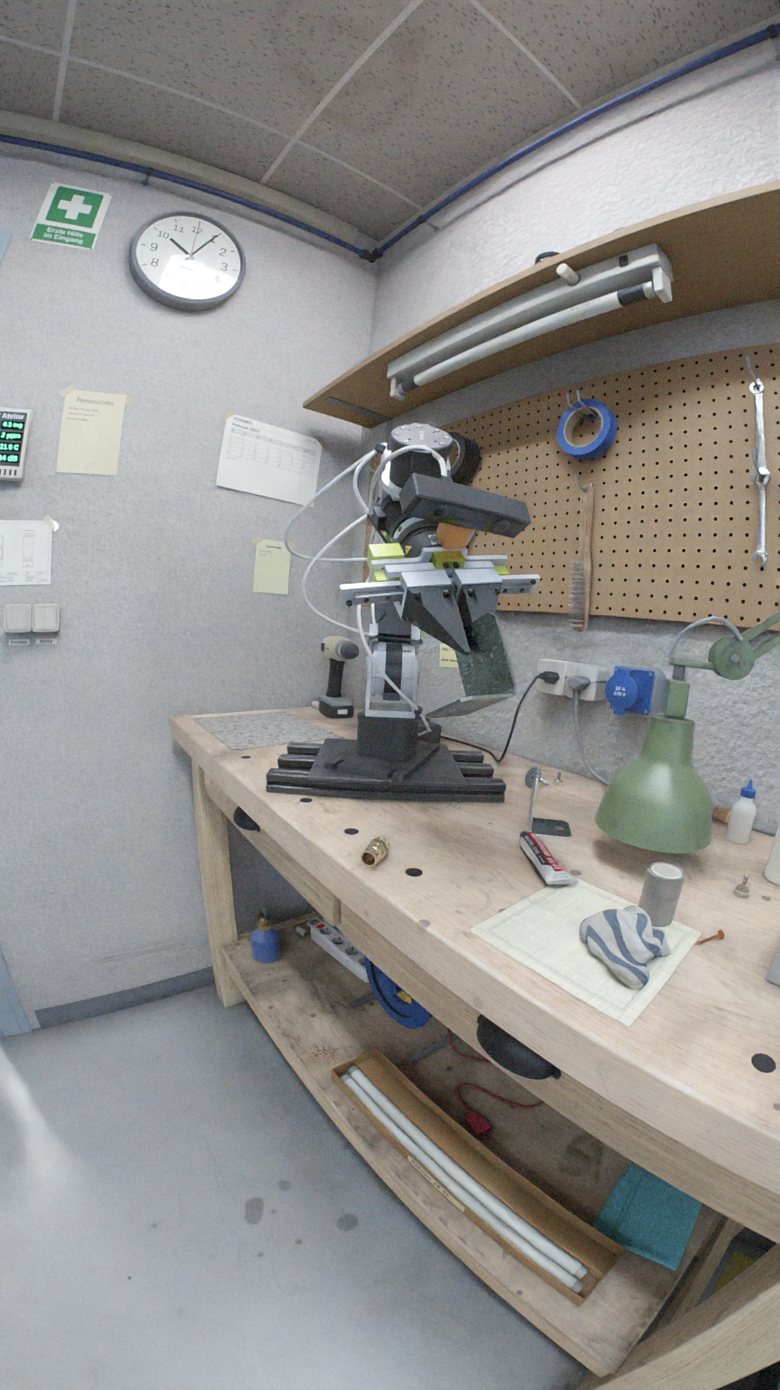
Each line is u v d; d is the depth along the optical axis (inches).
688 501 25.41
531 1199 21.53
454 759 33.70
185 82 19.10
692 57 14.15
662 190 21.36
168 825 46.60
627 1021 10.72
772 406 20.25
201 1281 18.03
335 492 52.45
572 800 28.61
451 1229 19.63
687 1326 8.37
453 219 37.62
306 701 55.29
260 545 47.94
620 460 28.53
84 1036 39.02
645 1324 11.82
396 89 22.64
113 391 34.64
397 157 31.72
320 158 31.54
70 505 35.00
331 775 26.40
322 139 28.80
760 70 11.72
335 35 16.51
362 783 26.95
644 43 14.24
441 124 26.88
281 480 47.83
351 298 47.40
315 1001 40.79
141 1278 16.90
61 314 29.05
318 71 20.20
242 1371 12.17
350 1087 30.30
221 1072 39.12
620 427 28.10
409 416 45.99
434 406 43.00
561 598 33.48
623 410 27.69
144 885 45.52
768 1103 7.26
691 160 18.77
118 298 31.84
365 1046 35.77
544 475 33.41
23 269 25.04
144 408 36.99
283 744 37.48
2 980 35.04
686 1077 8.59
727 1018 10.34
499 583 17.04
